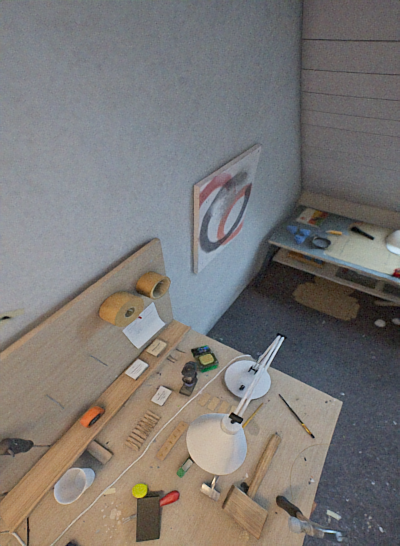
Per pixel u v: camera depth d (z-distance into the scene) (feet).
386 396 6.284
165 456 3.163
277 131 3.407
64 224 1.494
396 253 6.066
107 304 2.055
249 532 2.696
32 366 1.796
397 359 6.898
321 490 5.163
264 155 3.499
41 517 2.911
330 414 3.535
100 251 1.874
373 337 7.323
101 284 1.928
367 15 2.232
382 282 7.017
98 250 1.851
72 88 1.153
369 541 4.778
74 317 1.878
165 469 3.142
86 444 2.773
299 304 8.089
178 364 4.000
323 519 4.921
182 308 4.274
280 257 7.673
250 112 2.549
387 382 6.501
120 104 1.374
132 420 3.483
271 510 2.926
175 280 3.356
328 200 7.338
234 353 4.120
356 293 8.377
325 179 6.027
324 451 3.266
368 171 4.884
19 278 1.447
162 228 2.397
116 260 2.091
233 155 2.753
